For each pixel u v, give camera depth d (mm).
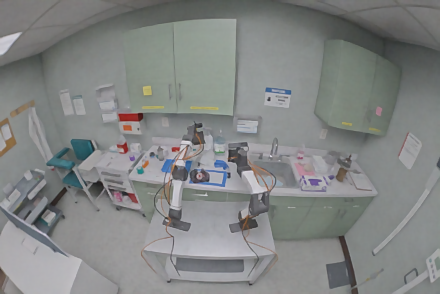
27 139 1527
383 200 1077
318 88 1357
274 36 1185
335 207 1362
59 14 602
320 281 1277
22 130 1413
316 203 1360
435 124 447
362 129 1158
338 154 1657
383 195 1091
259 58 1321
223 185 1392
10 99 1090
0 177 1020
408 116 776
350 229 1530
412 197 688
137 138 1978
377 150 1260
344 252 1495
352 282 1098
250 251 965
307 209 1415
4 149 1098
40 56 1401
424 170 584
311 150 1695
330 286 1184
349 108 1096
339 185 1329
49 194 1983
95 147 2077
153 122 1828
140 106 1383
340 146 1627
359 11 588
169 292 1312
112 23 1231
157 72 1204
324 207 1377
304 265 1494
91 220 1973
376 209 1157
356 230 1408
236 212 1244
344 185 1322
